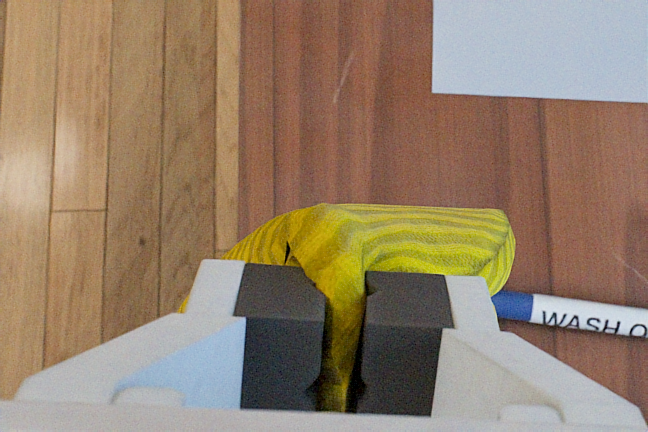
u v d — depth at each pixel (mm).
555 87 474
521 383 104
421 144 458
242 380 113
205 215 1181
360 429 78
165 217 1173
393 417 81
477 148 462
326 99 456
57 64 1195
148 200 1175
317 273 121
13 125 1170
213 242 1175
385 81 462
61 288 1136
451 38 472
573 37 482
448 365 113
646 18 490
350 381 120
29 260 1138
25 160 1163
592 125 474
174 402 91
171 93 1208
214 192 1189
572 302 442
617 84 480
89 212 1161
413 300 120
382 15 470
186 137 1199
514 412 97
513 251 167
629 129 476
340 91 458
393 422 80
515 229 456
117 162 1179
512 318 440
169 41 1223
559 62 478
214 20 1238
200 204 1183
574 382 104
